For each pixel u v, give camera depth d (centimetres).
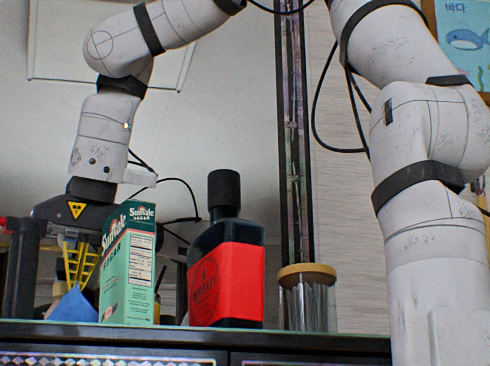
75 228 142.9
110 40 147.9
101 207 151.6
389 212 104.9
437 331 96.6
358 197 193.3
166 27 146.9
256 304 138.4
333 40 205.4
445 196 102.3
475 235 102.1
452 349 96.3
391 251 103.4
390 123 106.8
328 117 198.6
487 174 200.0
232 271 138.2
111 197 151.5
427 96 106.5
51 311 161.5
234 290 137.6
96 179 149.2
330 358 134.5
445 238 100.8
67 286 164.1
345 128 198.3
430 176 102.4
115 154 150.1
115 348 130.0
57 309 149.7
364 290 186.5
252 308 138.0
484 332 97.9
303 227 183.1
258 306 138.4
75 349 129.1
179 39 148.0
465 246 100.9
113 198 152.0
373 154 109.7
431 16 209.5
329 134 197.2
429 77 111.9
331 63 203.3
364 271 187.9
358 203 192.8
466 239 101.3
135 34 147.6
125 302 137.1
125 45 147.7
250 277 139.0
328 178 193.7
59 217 150.0
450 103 106.9
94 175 149.1
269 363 132.8
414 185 102.7
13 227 139.1
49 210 149.7
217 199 146.8
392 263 102.9
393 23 120.0
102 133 149.4
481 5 214.0
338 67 203.2
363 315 184.6
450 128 106.0
